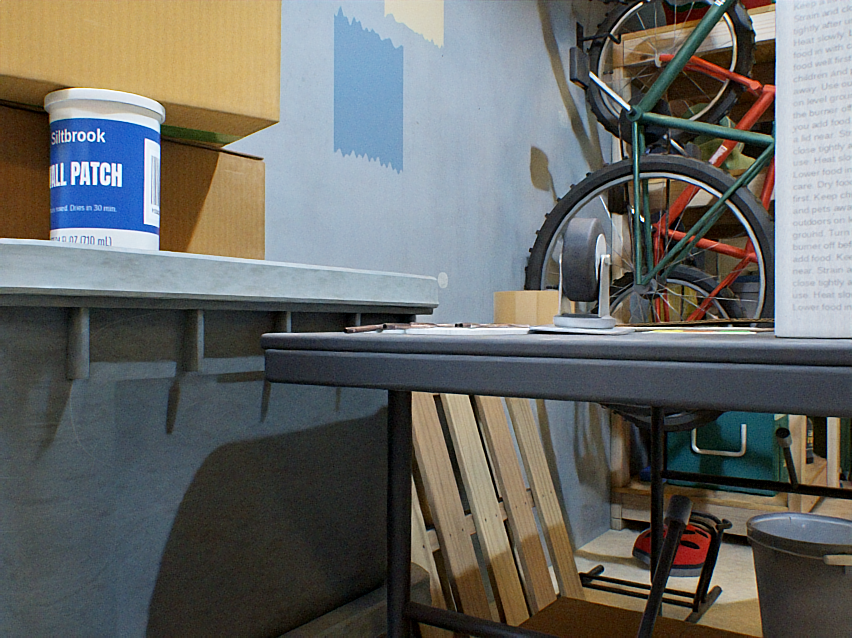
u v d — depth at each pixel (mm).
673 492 2618
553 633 889
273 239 1347
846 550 1588
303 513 844
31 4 627
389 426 796
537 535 1706
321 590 878
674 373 482
